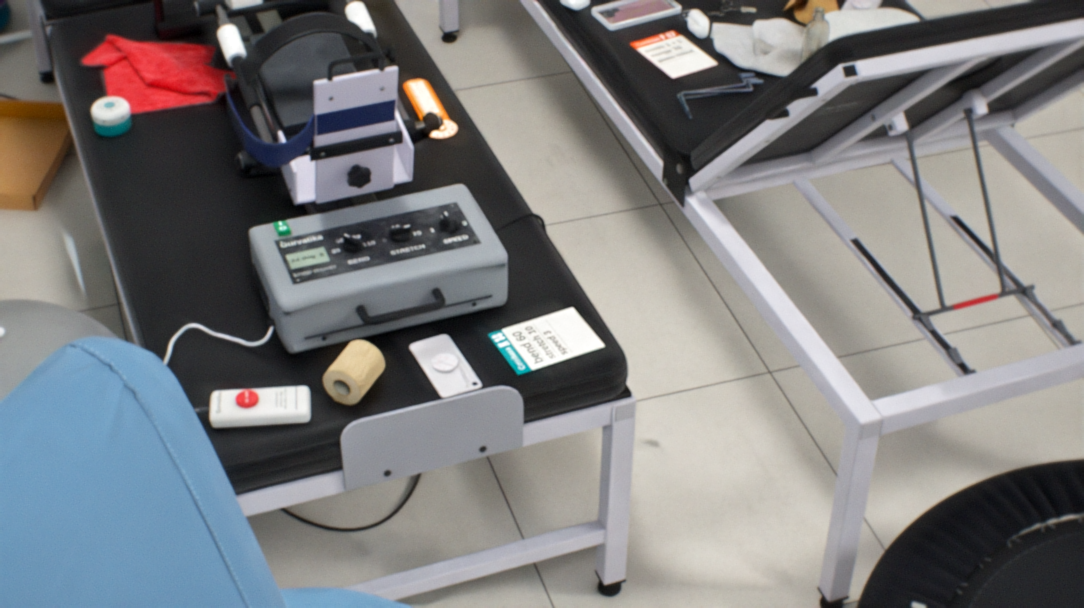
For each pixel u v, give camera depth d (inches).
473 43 172.56
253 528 119.76
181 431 62.14
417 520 120.61
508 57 170.45
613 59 130.66
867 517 121.16
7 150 156.54
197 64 129.17
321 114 101.43
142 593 59.34
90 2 136.33
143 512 59.75
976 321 138.58
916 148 128.05
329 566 117.06
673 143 122.18
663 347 135.69
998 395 106.35
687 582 116.25
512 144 158.17
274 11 131.50
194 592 61.97
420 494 122.64
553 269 109.74
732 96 126.33
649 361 134.34
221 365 102.03
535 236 112.52
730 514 121.34
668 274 143.07
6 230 147.09
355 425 96.94
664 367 133.79
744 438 127.53
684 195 121.20
